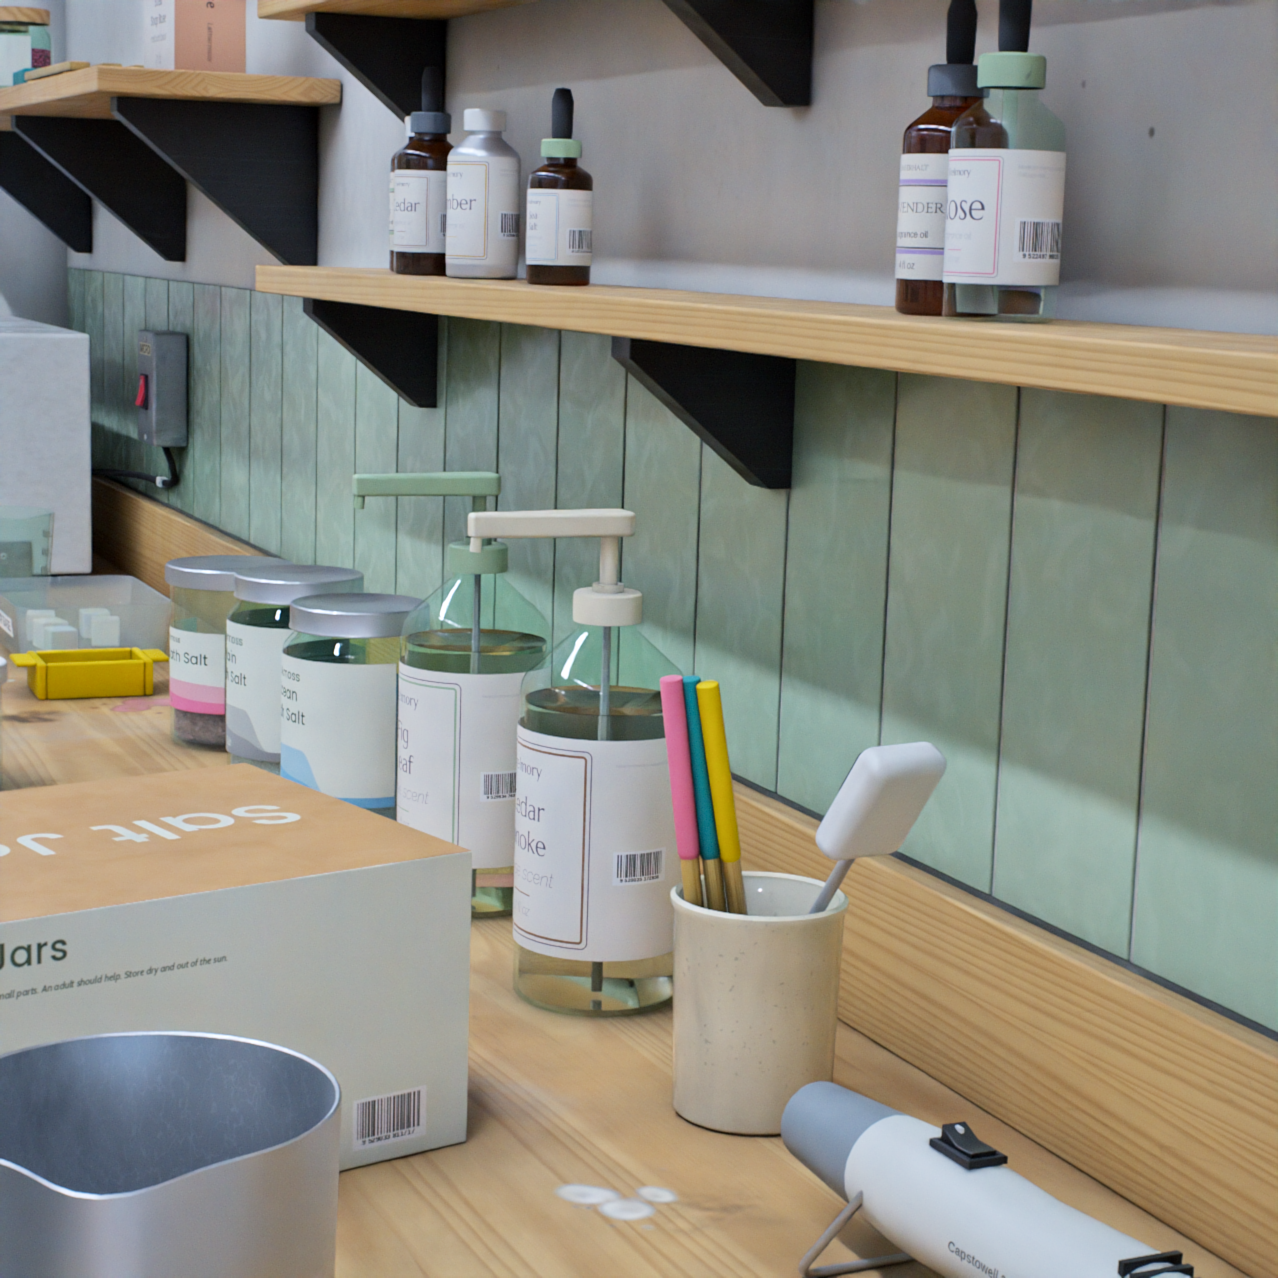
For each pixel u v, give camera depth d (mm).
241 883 975
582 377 1558
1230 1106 951
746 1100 1072
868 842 1045
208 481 2451
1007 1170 872
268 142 2055
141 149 2477
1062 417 1067
